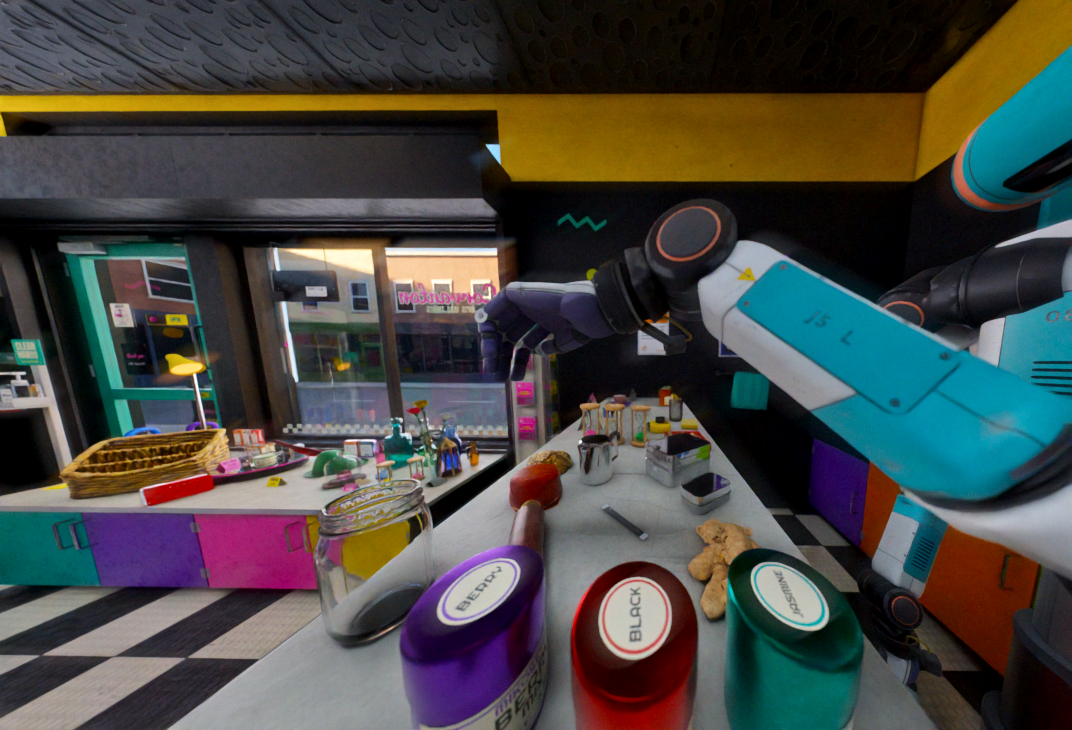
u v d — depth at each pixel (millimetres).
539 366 1433
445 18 1215
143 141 1329
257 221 1566
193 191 1356
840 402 124
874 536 1256
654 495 463
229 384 1785
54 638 955
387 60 1388
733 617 158
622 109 1557
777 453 1805
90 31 1274
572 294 190
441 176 1335
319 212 1482
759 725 143
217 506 1061
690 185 1604
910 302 375
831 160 1579
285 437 1921
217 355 1761
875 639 970
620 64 1402
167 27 1259
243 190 1353
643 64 1401
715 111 1553
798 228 1628
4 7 1187
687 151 1581
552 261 1666
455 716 131
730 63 1393
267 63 1406
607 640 134
